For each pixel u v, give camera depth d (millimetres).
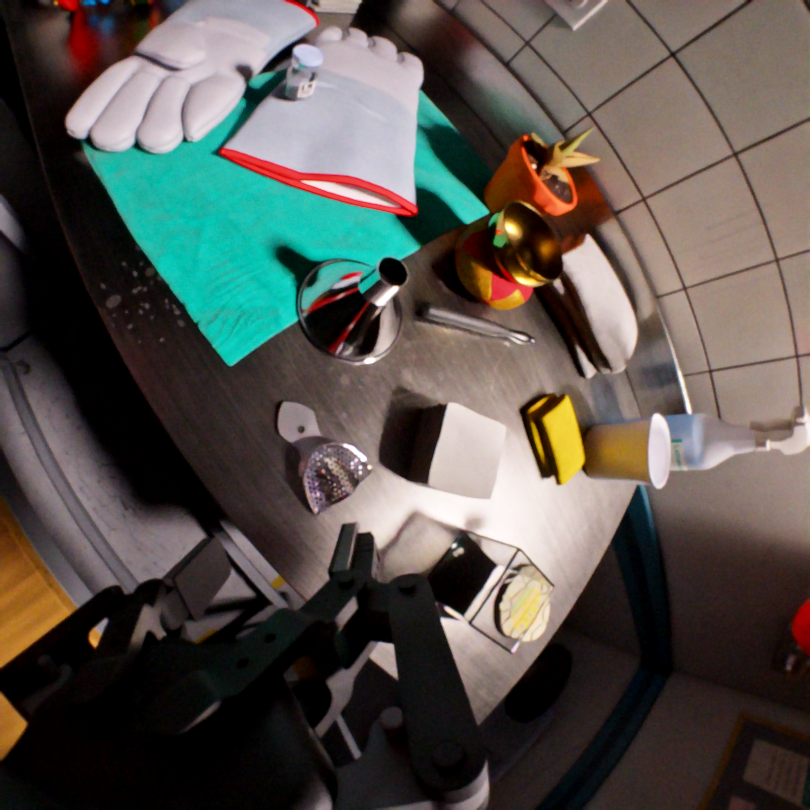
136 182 198
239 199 239
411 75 303
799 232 172
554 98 319
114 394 872
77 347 820
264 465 232
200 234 223
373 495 267
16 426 691
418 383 298
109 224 190
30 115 140
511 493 336
